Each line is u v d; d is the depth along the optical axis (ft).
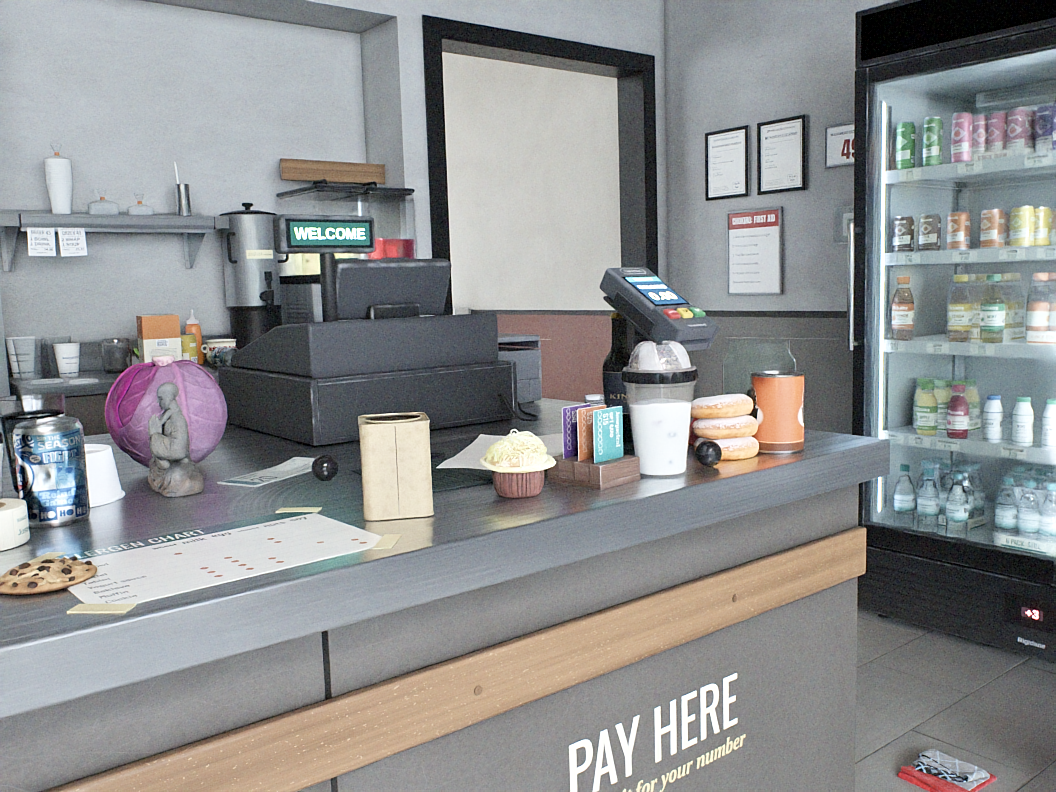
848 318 9.760
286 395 5.072
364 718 2.970
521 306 18.227
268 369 5.363
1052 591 8.633
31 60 10.125
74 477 3.384
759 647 4.317
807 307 13.125
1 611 2.459
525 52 12.995
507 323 18.636
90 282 10.665
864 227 9.731
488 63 18.291
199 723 2.689
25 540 3.131
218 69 11.389
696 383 14.884
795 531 4.425
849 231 9.651
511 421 5.586
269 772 2.779
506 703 3.330
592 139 16.203
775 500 4.041
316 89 12.197
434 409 5.304
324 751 2.889
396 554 2.880
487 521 3.244
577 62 13.686
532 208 17.669
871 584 10.096
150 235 11.037
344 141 12.499
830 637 4.677
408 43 11.883
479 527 3.167
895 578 9.891
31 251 9.484
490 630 3.327
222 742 2.683
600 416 3.728
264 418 5.344
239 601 2.566
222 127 11.472
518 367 6.306
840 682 4.764
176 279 11.263
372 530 3.172
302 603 2.685
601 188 16.147
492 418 5.563
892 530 9.822
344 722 2.926
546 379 17.843
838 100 12.426
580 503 3.465
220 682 2.719
